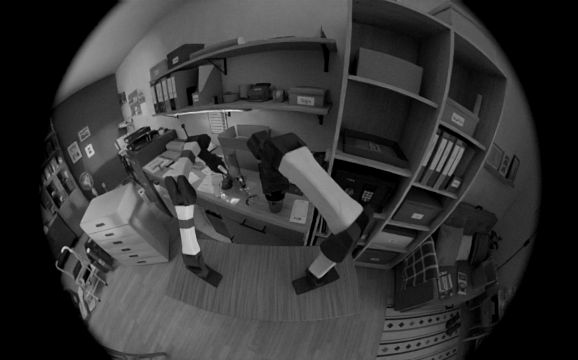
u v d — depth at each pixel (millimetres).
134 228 788
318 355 656
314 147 1129
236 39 563
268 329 855
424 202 711
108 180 1734
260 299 493
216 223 1323
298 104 719
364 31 493
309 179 286
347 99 812
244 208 804
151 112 1422
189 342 593
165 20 531
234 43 580
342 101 530
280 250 682
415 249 935
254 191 909
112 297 522
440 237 817
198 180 971
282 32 645
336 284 548
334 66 724
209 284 511
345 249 258
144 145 1144
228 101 835
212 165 692
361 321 871
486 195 659
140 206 962
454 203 578
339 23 520
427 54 355
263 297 501
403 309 741
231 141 934
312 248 693
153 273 1025
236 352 637
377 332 747
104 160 1554
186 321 756
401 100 680
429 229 775
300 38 489
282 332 840
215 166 691
